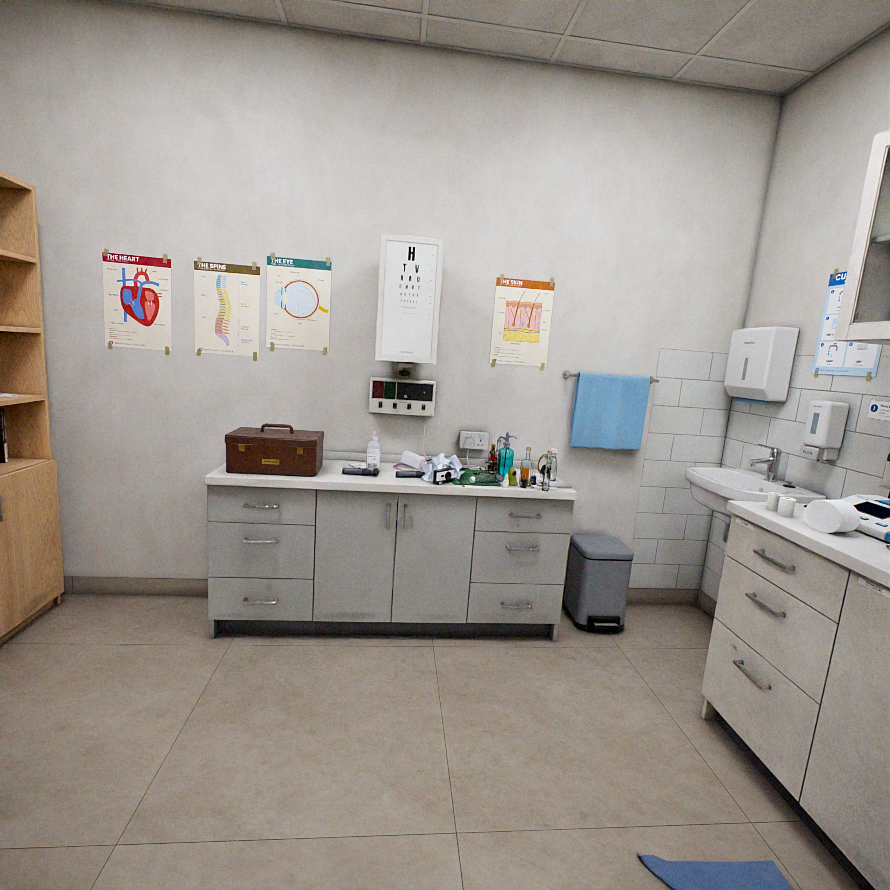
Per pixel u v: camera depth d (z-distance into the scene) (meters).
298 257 2.344
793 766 1.479
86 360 2.329
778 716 1.544
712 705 1.851
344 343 2.434
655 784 1.609
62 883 1.197
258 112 2.223
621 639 2.454
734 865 1.361
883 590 1.241
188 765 1.552
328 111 2.250
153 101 2.174
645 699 2.020
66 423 2.368
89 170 2.196
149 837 1.322
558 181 2.403
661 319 2.573
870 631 1.268
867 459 1.905
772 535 1.608
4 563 2.015
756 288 2.548
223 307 2.349
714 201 2.495
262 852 1.304
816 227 2.199
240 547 2.134
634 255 2.502
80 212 2.220
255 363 2.408
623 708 1.957
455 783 1.558
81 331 2.305
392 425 2.528
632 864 1.344
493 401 2.559
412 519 2.190
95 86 2.143
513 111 2.329
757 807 1.551
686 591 2.858
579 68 2.325
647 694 2.052
